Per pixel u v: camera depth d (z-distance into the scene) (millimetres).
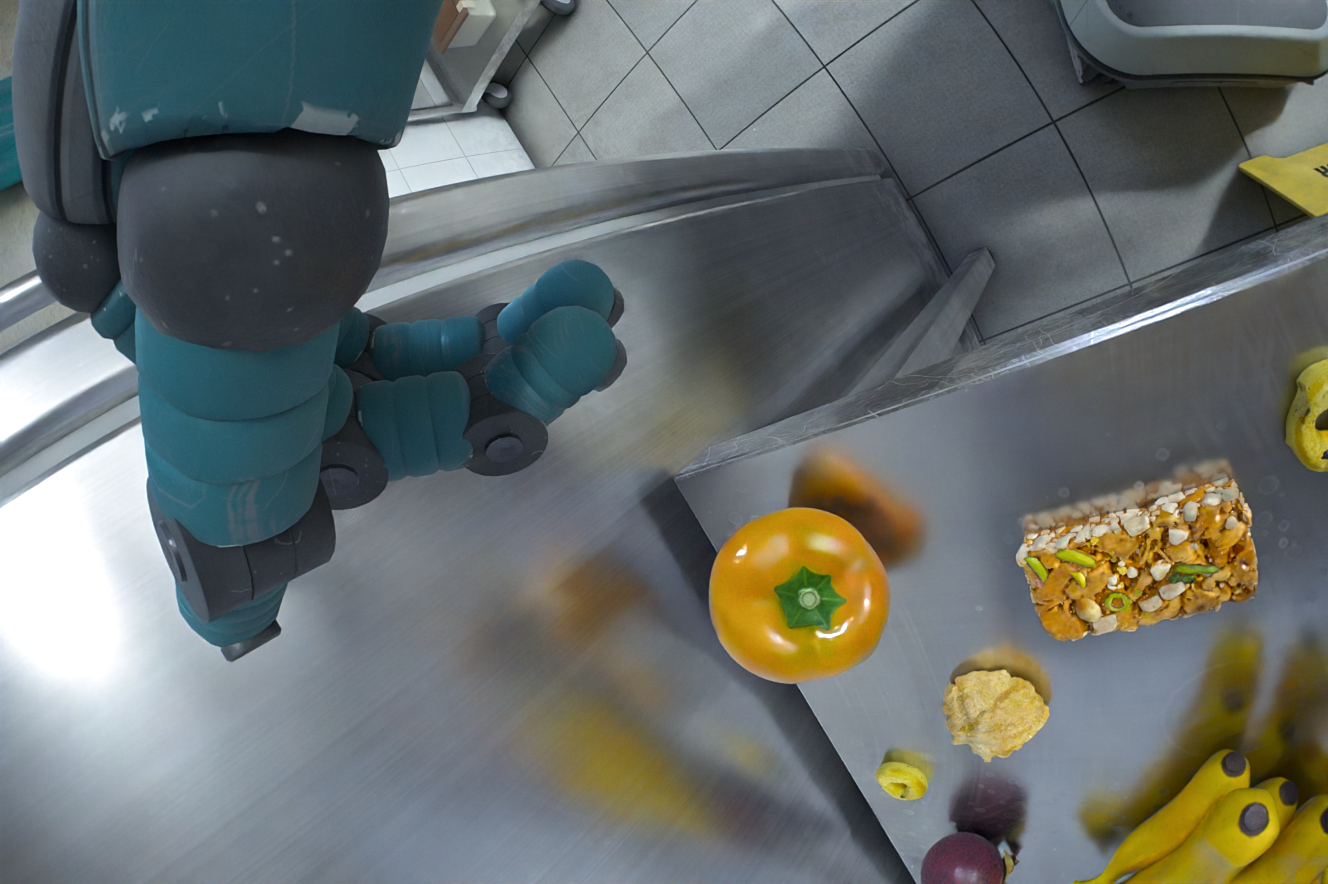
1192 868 107
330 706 177
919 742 263
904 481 200
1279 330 85
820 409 247
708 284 391
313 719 171
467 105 1183
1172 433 122
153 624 141
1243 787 106
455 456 63
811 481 231
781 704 328
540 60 1167
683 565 308
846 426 207
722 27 869
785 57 835
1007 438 164
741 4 819
